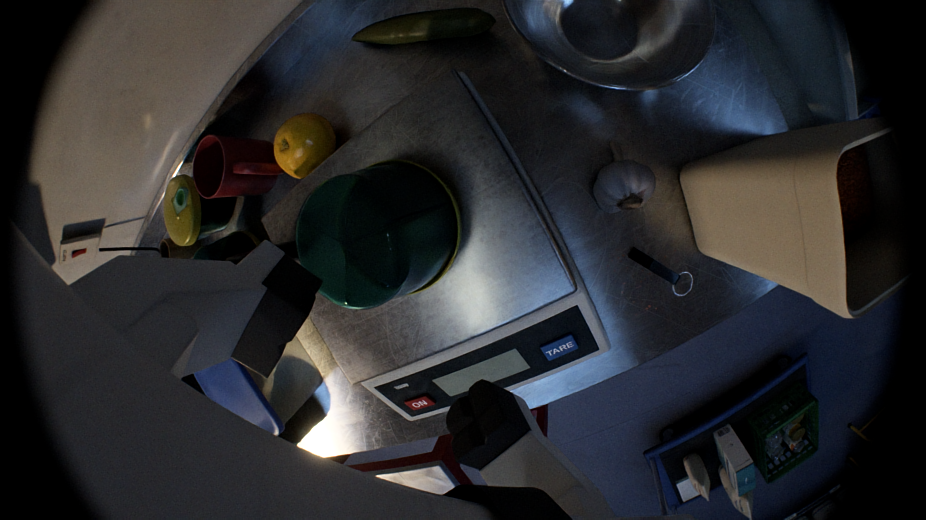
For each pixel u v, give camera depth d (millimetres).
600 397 1275
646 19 246
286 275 52
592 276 327
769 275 165
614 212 286
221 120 368
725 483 899
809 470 998
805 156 103
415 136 258
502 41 299
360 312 306
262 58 315
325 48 348
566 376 356
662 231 299
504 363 317
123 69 193
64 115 164
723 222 216
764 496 1114
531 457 66
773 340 1009
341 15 324
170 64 242
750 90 235
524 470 66
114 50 165
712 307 296
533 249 253
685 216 289
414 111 254
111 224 384
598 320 287
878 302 80
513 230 254
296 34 312
